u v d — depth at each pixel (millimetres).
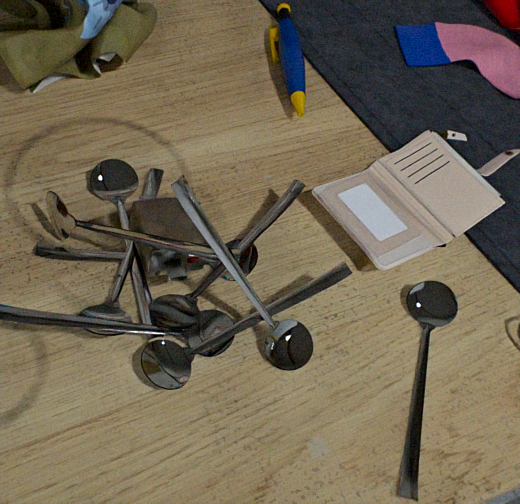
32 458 415
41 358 450
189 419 438
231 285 498
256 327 481
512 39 688
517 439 458
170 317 471
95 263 495
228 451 430
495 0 691
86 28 551
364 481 430
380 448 442
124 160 553
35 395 436
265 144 581
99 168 531
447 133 580
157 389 447
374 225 524
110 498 407
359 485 428
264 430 440
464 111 624
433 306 504
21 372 443
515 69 656
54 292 478
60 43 550
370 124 603
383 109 615
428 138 582
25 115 567
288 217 540
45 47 551
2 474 408
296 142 587
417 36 671
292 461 431
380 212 534
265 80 625
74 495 406
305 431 443
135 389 445
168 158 560
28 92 582
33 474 410
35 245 498
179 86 608
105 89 595
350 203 533
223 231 525
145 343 464
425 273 524
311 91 624
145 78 609
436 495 430
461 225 541
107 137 565
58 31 554
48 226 509
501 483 440
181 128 580
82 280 486
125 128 573
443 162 570
